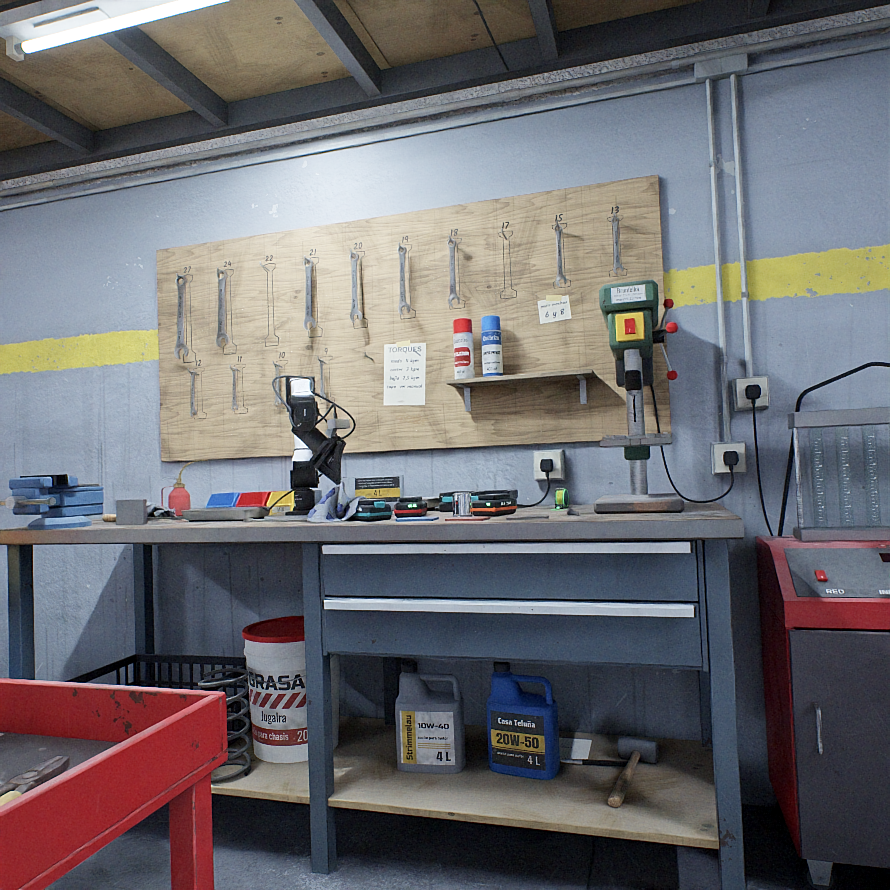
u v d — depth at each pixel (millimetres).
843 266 2022
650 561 1563
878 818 1548
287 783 1893
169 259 2662
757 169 2094
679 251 2153
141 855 1910
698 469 2122
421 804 1744
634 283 1802
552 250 2243
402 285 2338
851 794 1564
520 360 2265
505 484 2292
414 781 1875
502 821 1665
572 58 2211
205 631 2604
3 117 2615
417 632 1716
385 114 2445
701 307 2130
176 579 2646
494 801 1745
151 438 2693
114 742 735
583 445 2222
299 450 2103
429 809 1719
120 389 2740
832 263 2030
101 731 742
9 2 1995
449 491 2346
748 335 2071
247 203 2596
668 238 2163
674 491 2140
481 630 1670
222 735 702
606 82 2228
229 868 1829
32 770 639
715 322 2118
